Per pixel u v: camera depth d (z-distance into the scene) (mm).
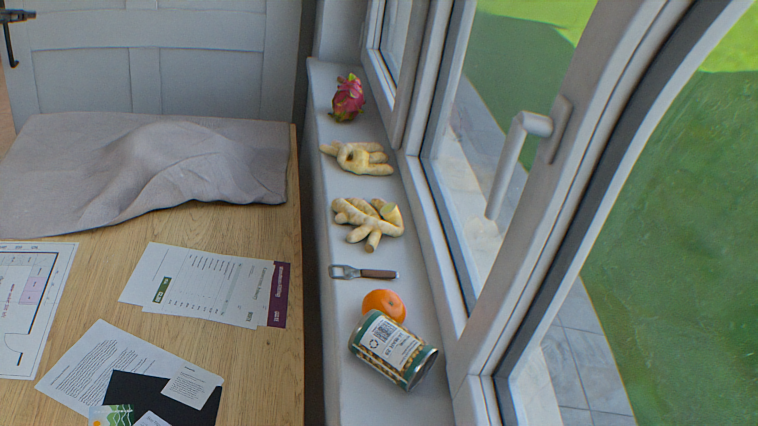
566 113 417
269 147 1607
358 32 1400
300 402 1094
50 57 1774
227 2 1548
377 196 1089
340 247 996
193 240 1365
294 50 1646
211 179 1392
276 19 1565
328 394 1124
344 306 913
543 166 484
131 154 1416
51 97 1910
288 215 1417
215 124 1692
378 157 1136
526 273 562
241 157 1497
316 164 1535
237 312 1225
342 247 996
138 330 1205
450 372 767
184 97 1863
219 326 1206
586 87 387
